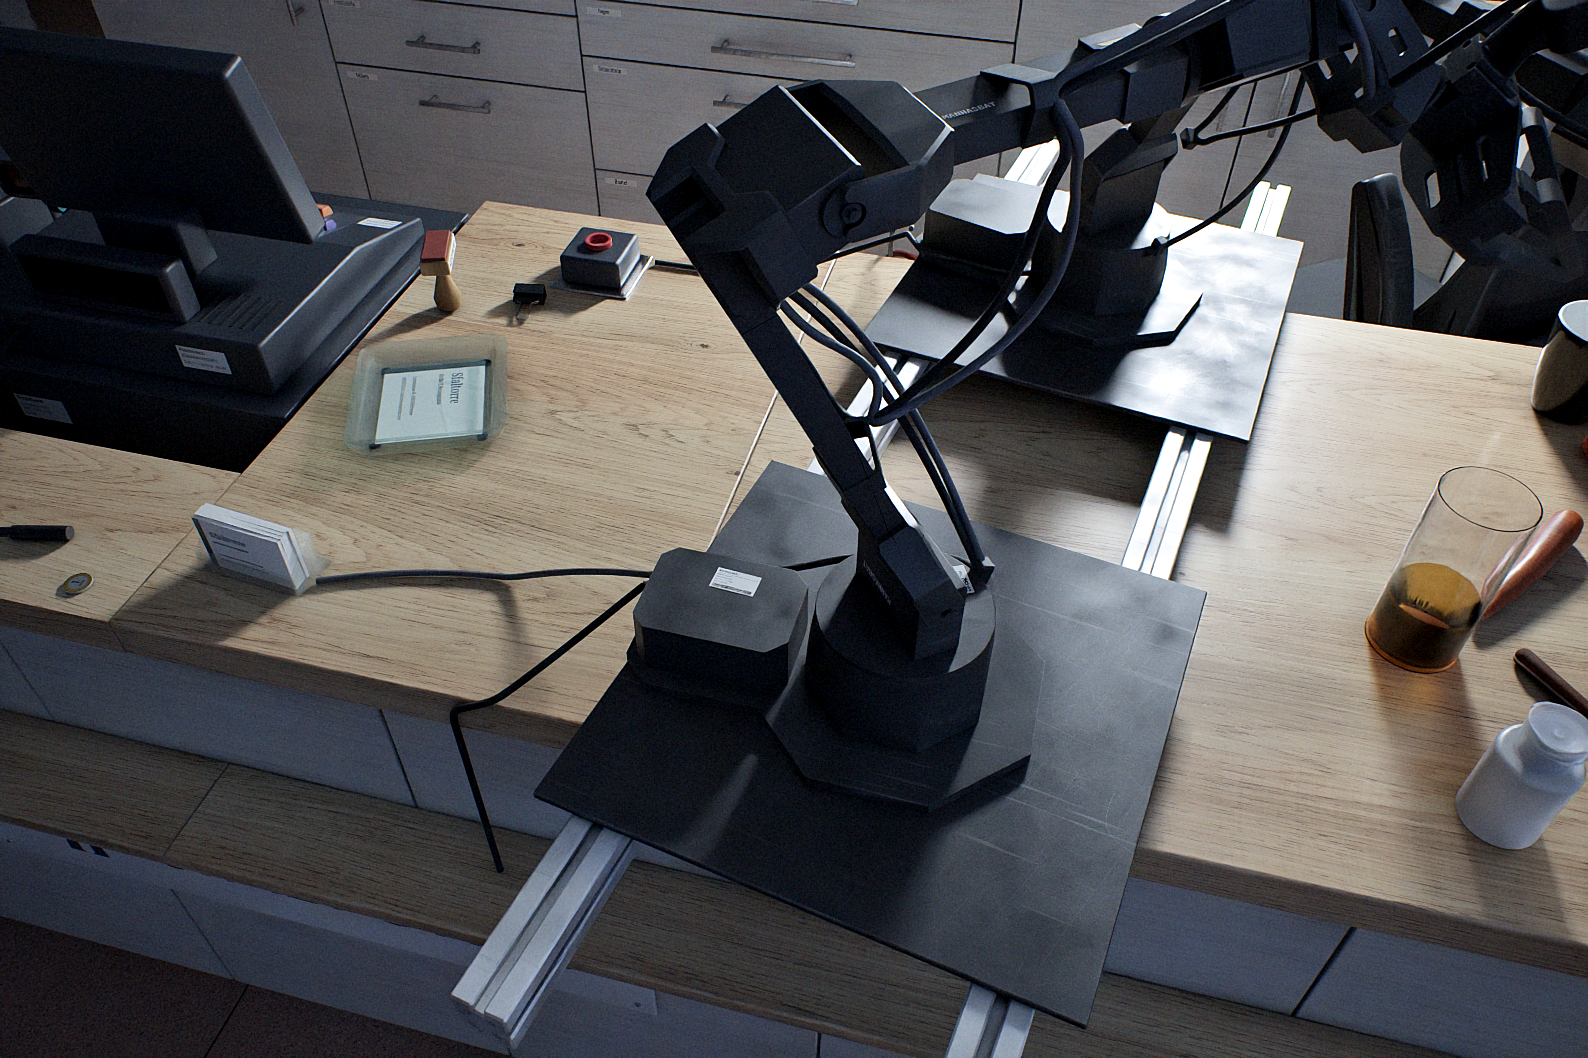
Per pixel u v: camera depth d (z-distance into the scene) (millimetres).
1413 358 1247
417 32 2577
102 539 1041
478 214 1450
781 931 1043
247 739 1126
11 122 1201
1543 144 673
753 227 512
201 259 1256
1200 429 1088
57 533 1030
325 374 1244
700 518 1065
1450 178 638
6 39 1124
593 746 830
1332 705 918
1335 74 659
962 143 558
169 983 1700
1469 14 806
